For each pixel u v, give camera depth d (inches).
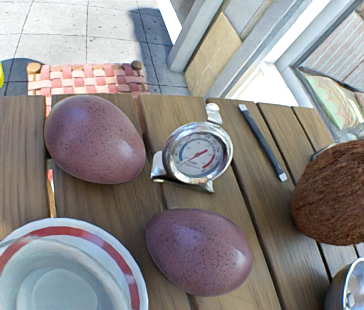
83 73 22.27
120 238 6.31
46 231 4.97
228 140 7.30
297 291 7.88
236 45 36.92
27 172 5.92
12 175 5.66
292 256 8.60
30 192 5.73
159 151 8.28
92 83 22.15
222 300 6.62
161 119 9.04
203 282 4.85
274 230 8.83
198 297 6.38
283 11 25.02
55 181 6.21
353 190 6.26
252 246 8.06
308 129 13.91
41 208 5.69
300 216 8.33
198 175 7.84
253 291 7.19
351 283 8.62
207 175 7.74
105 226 6.28
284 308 7.42
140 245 6.46
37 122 6.74
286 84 32.40
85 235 5.38
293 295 7.72
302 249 9.00
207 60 44.94
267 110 12.68
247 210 9.13
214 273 4.82
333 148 7.86
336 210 6.67
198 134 6.87
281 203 9.71
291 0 23.62
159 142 8.49
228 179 9.06
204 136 7.19
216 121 6.85
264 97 34.90
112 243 5.52
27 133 6.42
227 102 11.35
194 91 50.26
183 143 7.19
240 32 36.39
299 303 7.64
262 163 10.35
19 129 6.34
